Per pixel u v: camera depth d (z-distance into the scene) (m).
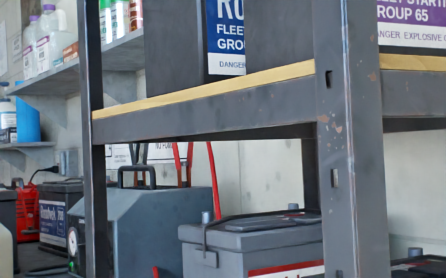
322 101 0.493
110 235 1.229
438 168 0.992
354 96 0.474
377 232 0.479
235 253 0.832
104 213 0.991
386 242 0.483
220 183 1.558
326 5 0.487
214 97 0.642
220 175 1.557
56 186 1.820
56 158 2.506
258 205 1.418
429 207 1.008
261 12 0.705
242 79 0.599
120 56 1.686
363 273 0.469
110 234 1.229
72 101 2.521
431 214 1.005
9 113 3.014
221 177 1.553
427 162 1.009
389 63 0.501
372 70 0.484
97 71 0.996
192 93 0.684
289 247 0.864
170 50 0.870
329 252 0.490
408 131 0.996
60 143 2.666
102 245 0.987
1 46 3.517
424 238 1.019
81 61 0.974
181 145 1.725
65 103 2.597
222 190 1.550
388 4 0.609
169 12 0.870
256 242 0.832
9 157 3.132
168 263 1.266
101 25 1.843
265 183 1.393
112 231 1.220
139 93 1.965
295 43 0.651
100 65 0.999
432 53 0.636
